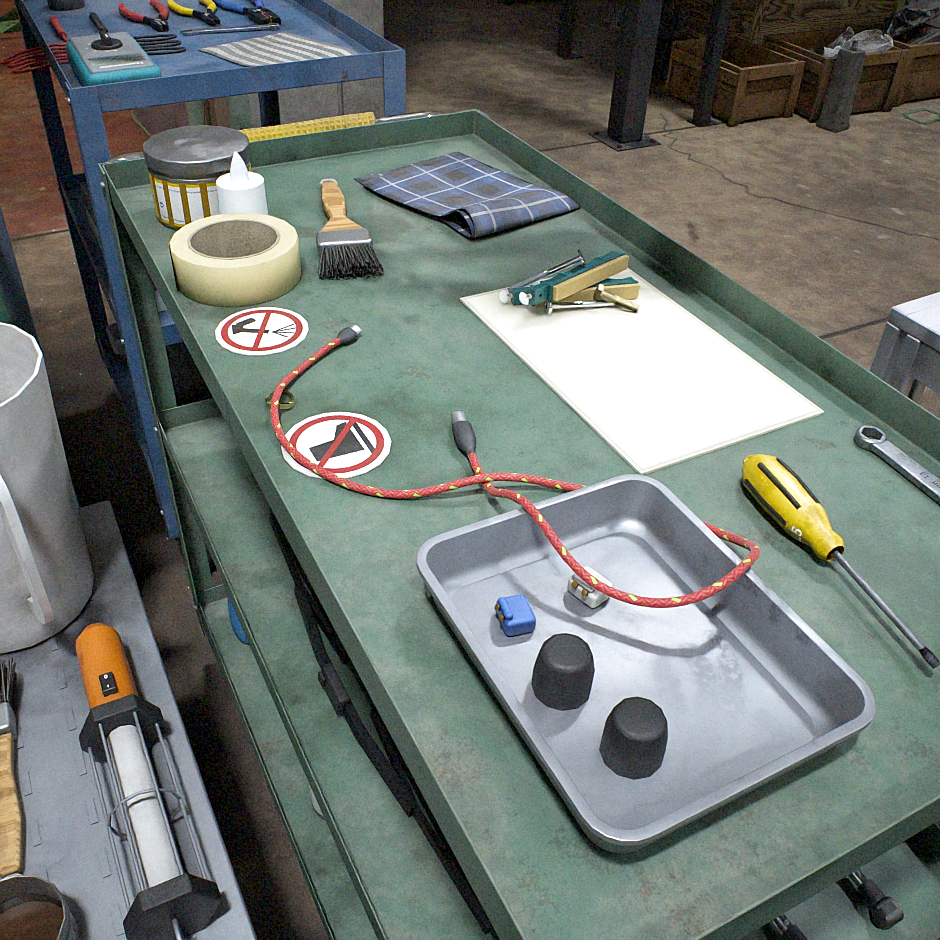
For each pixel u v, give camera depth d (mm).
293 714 857
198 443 1167
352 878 731
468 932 707
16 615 845
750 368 742
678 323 794
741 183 3191
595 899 406
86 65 1131
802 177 3256
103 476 1881
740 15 3986
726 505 615
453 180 1012
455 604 534
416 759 437
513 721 467
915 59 3841
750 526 600
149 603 1620
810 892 405
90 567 936
